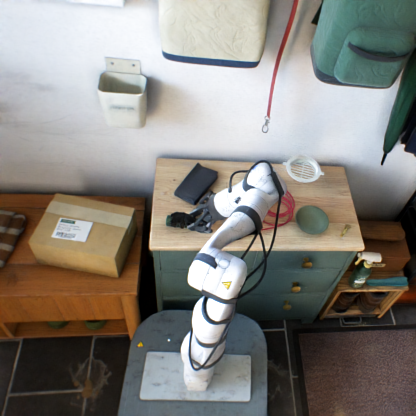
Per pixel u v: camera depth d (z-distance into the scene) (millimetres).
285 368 1830
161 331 1522
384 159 1579
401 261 1777
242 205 1012
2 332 1656
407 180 1802
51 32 1120
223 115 1409
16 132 1368
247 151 1555
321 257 1481
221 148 1528
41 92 1261
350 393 1814
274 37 1204
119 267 1417
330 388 1810
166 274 1454
